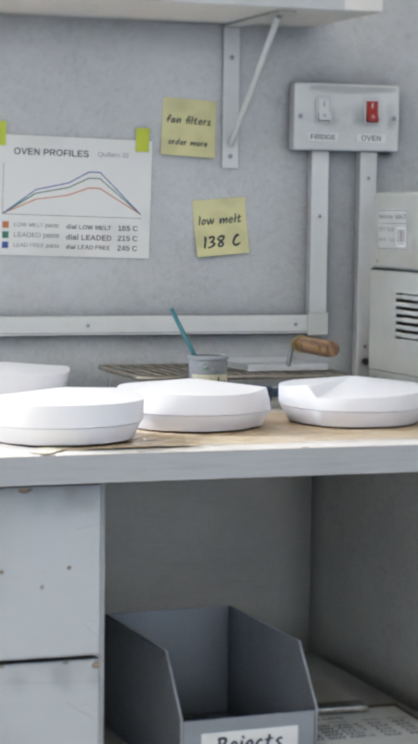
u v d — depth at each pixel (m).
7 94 2.358
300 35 2.478
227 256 2.472
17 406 1.792
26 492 1.768
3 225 2.369
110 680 2.099
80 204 2.399
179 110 2.433
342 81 2.503
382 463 1.860
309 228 2.494
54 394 1.828
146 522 2.413
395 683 2.255
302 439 1.876
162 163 2.432
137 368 2.362
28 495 1.769
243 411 1.932
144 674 1.996
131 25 2.403
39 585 1.780
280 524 2.474
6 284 2.379
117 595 2.409
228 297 2.477
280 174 2.486
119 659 2.070
